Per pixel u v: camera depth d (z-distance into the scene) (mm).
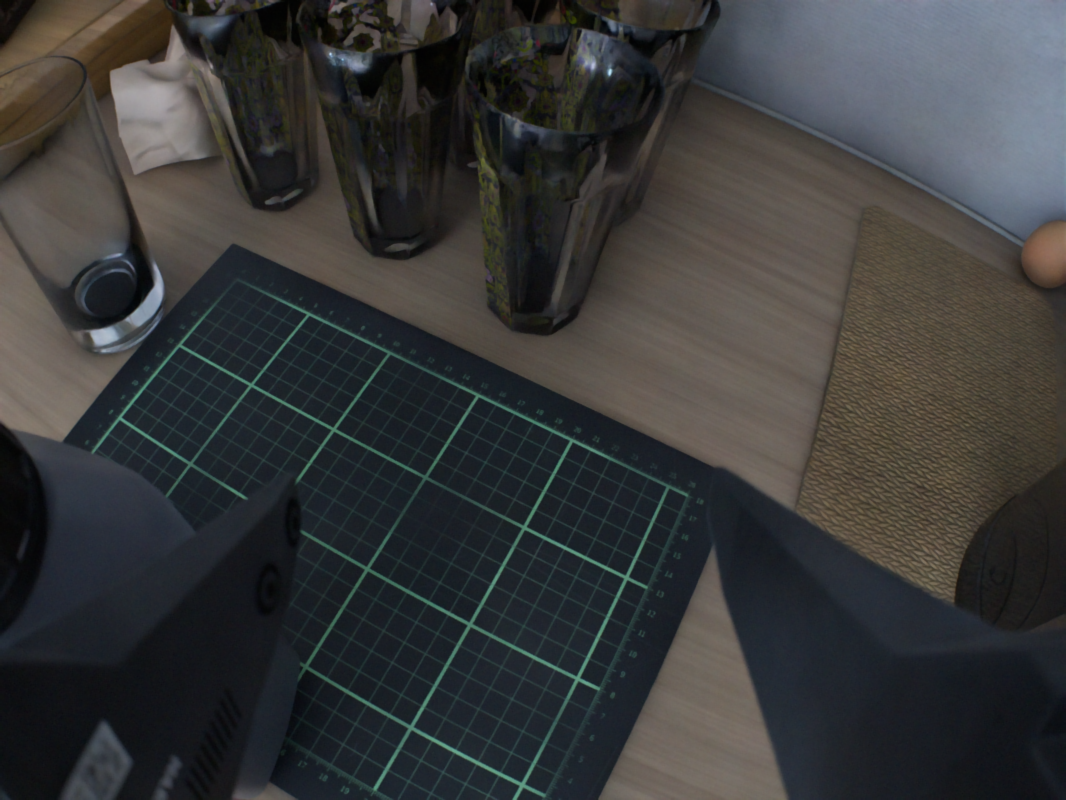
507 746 281
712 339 395
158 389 353
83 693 63
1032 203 443
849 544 334
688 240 432
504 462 347
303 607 305
